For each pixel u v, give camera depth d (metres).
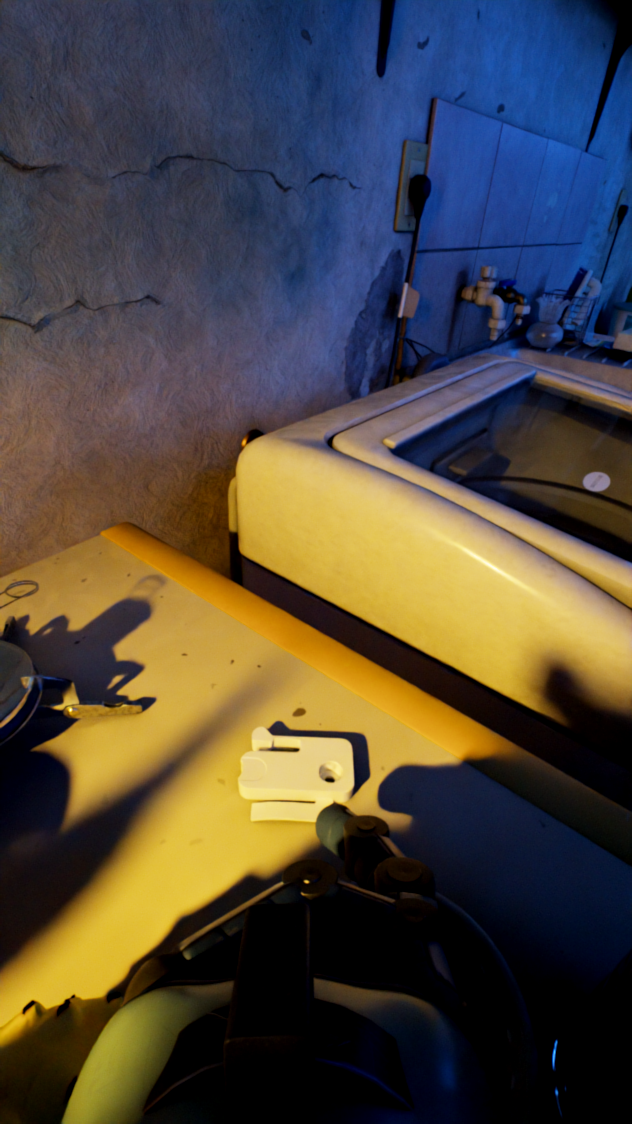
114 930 0.221
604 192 1.598
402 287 0.930
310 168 0.660
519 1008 0.187
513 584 0.365
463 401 0.580
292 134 0.619
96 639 0.366
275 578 0.535
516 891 0.242
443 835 0.262
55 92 0.423
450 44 0.777
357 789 0.281
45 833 0.253
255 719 0.316
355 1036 0.098
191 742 0.300
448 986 0.122
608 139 1.448
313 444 0.471
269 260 0.667
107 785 0.276
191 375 0.642
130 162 0.488
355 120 0.688
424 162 0.826
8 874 0.237
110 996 0.161
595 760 0.382
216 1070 0.091
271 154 0.607
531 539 0.386
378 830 0.206
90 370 0.537
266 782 0.270
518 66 0.946
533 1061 0.175
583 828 0.268
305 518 0.466
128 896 0.232
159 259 0.549
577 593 0.353
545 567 0.365
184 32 0.481
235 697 0.329
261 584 0.556
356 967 0.153
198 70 0.505
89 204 0.475
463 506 0.412
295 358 0.780
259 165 0.600
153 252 0.541
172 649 0.361
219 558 0.824
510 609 0.371
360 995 0.113
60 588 0.411
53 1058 0.138
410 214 0.851
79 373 0.529
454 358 1.173
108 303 0.525
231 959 0.131
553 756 0.405
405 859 0.184
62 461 0.552
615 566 0.366
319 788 0.269
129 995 0.123
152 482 0.660
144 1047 0.102
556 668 0.368
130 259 0.524
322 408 0.884
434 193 0.875
